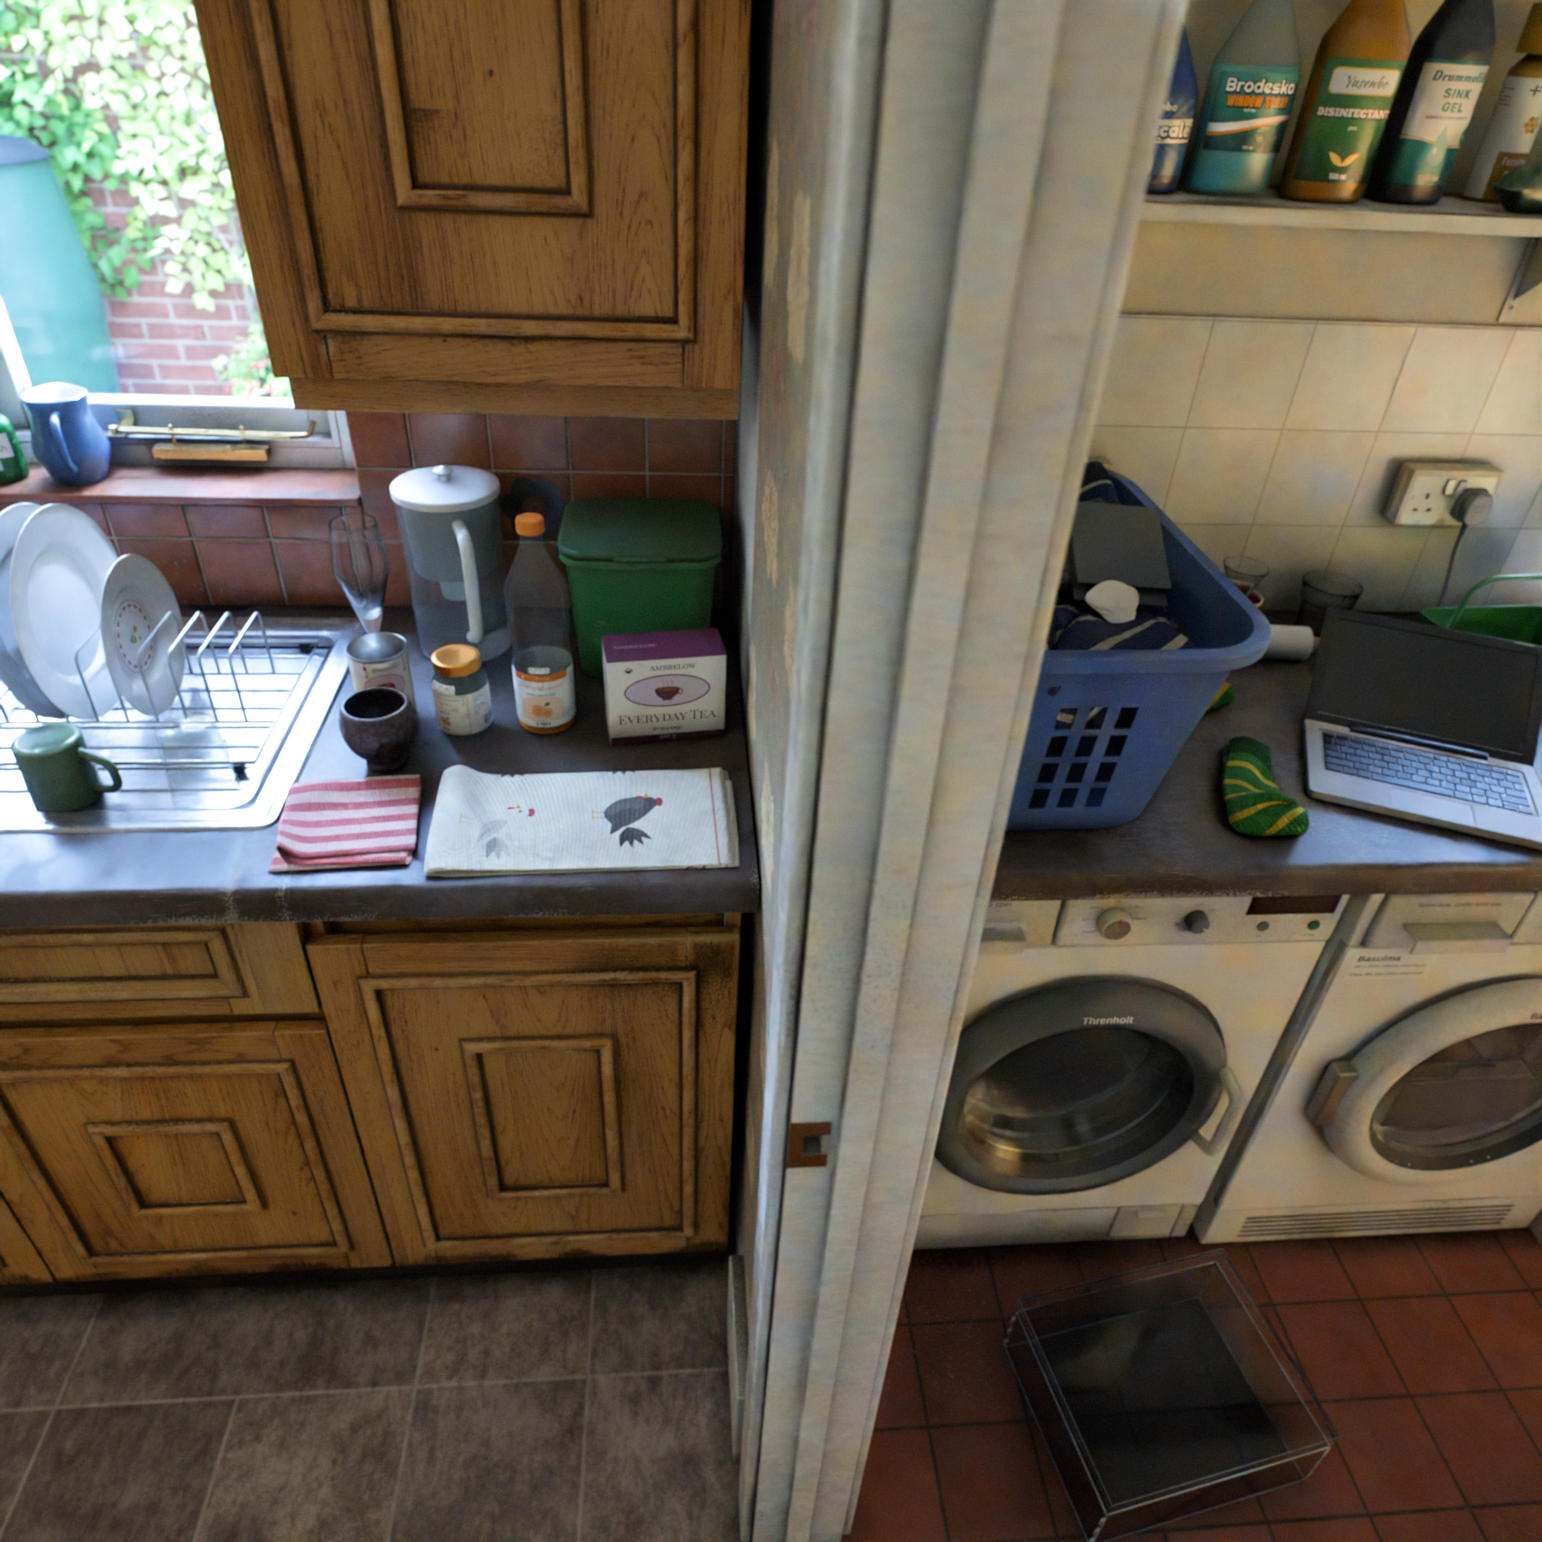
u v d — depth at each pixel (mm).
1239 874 1265
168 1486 1500
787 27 881
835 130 533
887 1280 1091
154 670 1416
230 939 1220
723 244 1107
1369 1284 1824
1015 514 616
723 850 1232
